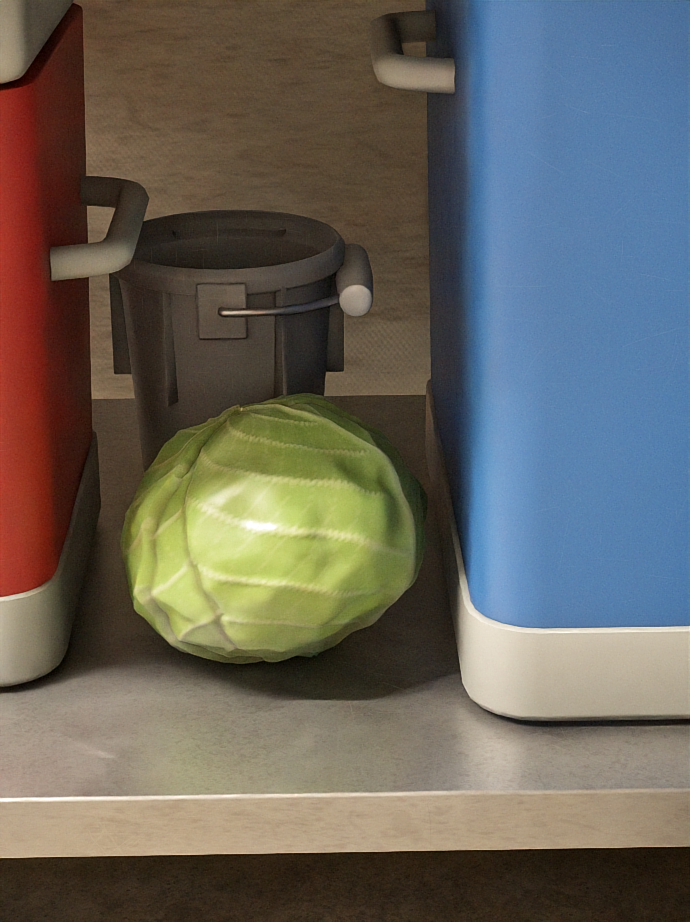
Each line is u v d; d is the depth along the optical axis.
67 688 0.947
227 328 1.035
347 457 0.906
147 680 0.953
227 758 0.885
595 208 0.815
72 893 1.070
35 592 0.930
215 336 1.037
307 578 0.885
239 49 1.301
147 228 1.128
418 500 0.945
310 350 1.078
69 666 0.967
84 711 0.926
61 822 0.859
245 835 0.863
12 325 0.877
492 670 0.903
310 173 1.332
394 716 0.919
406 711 0.923
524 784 0.862
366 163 1.330
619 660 0.893
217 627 0.908
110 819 0.859
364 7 1.293
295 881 1.079
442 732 0.905
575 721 0.914
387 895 1.066
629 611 0.888
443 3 0.962
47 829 0.860
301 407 0.932
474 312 0.853
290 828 0.862
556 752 0.888
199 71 1.306
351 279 1.064
